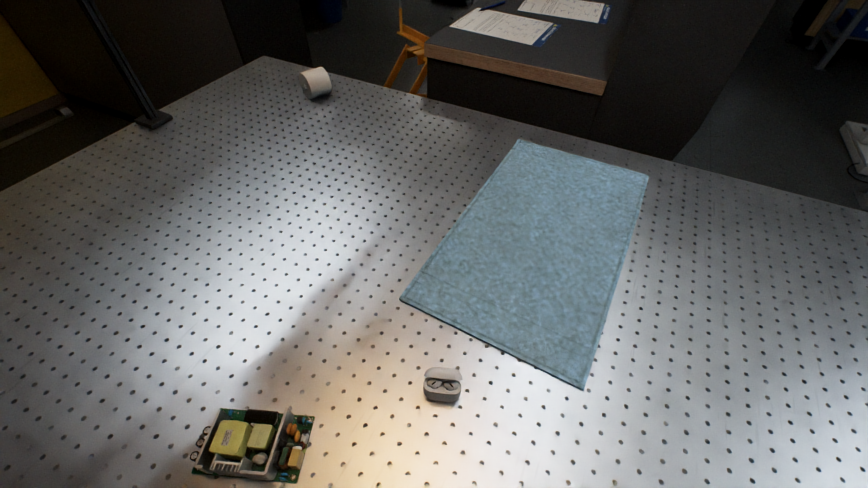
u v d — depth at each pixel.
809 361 0.571
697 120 0.953
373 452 0.480
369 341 0.574
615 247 0.707
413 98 1.063
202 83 1.807
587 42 1.138
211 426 0.459
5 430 0.481
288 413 0.478
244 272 0.653
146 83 1.995
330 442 0.482
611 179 0.840
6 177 2.002
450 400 0.508
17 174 2.020
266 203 0.769
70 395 0.511
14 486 0.442
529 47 1.102
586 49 1.103
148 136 0.910
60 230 0.705
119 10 1.704
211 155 0.867
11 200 0.754
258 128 0.944
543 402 0.521
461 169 0.857
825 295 0.653
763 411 0.521
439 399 0.509
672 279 0.667
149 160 0.849
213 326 0.584
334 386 0.528
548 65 1.026
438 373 0.488
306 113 0.996
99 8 1.751
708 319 0.616
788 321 0.616
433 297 0.624
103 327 0.581
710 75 0.879
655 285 0.657
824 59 3.094
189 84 1.852
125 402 0.507
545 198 0.793
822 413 0.521
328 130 0.947
